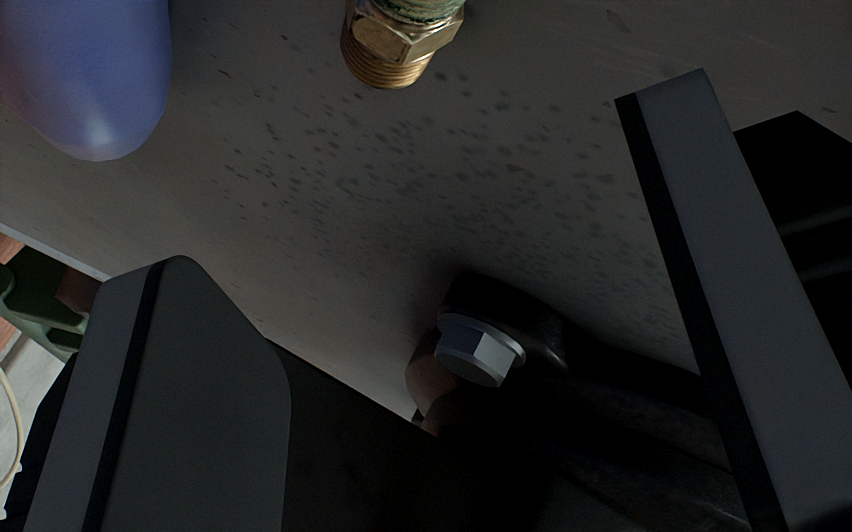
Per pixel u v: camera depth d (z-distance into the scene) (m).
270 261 0.283
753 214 0.056
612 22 0.116
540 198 0.165
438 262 0.217
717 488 0.204
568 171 0.152
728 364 0.050
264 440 0.085
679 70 0.118
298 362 0.215
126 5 0.132
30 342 1.251
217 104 0.194
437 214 0.192
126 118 0.164
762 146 0.065
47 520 0.063
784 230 0.060
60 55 0.137
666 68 0.118
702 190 0.059
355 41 0.123
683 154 0.062
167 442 0.071
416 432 0.222
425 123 0.159
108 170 0.277
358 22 0.116
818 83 0.109
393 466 0.219
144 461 0.067
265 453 0.084
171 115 0.213
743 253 0.055
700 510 0.203
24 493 0.072
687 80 0.067
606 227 0.163
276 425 0.088
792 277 0.052
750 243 0.055
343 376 0.384
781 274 0.053
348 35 0.125
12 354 1.242
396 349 0.305
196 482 0.073
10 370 1.237
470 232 0.191
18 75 0.148
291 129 0.189
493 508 0.226
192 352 0.078
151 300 0.075
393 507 0.217
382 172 0.187
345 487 0.214
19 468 1.402
